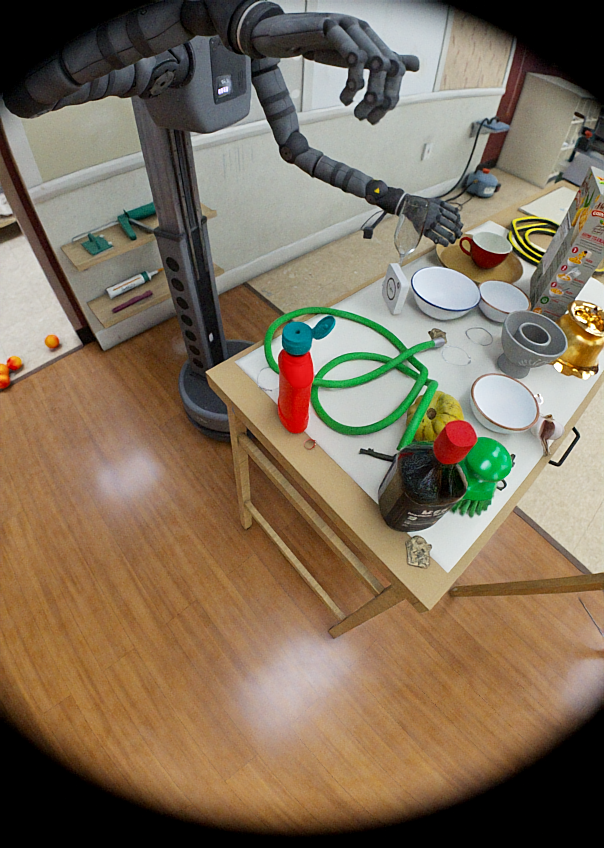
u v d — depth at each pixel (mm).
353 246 2553
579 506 1490
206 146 1561
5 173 1197
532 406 652
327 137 1964
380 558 537
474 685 1114
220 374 728
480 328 834
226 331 2021
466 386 732
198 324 1284
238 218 1954
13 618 1168
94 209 1438
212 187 1732
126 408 1706
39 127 1107
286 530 1408
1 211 2394
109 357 1885
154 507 1440
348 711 1073
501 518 576
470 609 1257
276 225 2163
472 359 776
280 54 321
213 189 1743
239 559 1340
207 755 986
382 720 1058
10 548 1310
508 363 739
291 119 878
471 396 650
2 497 1425
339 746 1014
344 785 947
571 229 736
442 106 2373
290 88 1625
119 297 1707
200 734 1019
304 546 1376
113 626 1186
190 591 1269
